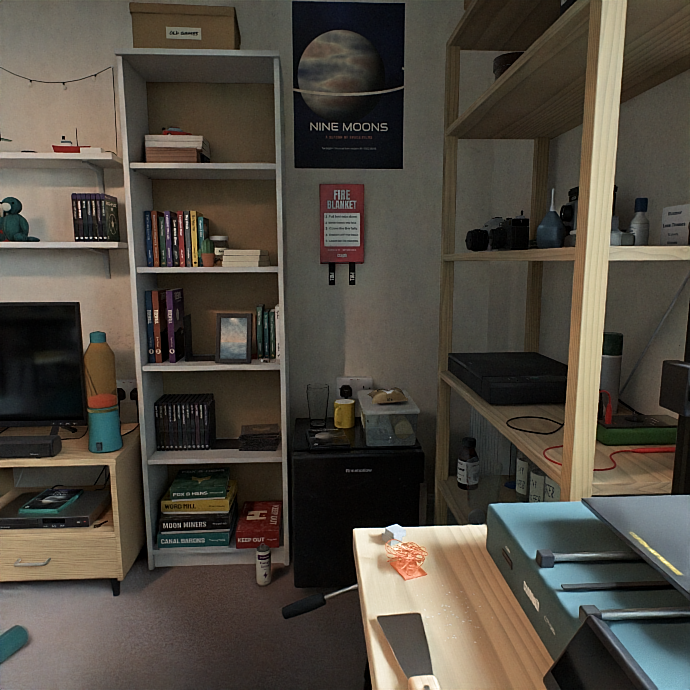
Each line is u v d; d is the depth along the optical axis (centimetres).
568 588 49.7
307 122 211.1
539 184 161.1
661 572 47.2
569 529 61.7
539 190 161.4
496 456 191.5
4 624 175.0
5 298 215.7
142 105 198.7
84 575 182.9
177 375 220.9
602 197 76.5
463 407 232.4
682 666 40.9
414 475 183.2
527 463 154.7
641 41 89.7
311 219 217.1
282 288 192.1
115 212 207.1
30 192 210.0
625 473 87.0
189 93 204.6
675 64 100.3
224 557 208.8
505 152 203.8
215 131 207.2
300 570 186.4
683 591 44.4
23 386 189.7
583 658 42.4
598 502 60.2
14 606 184.1
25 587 194.9
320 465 181.0
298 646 164.6
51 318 186.6
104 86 205.5
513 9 131.8
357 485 182.7
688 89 104.5
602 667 40.4
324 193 211.2
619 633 44.5
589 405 81.2
